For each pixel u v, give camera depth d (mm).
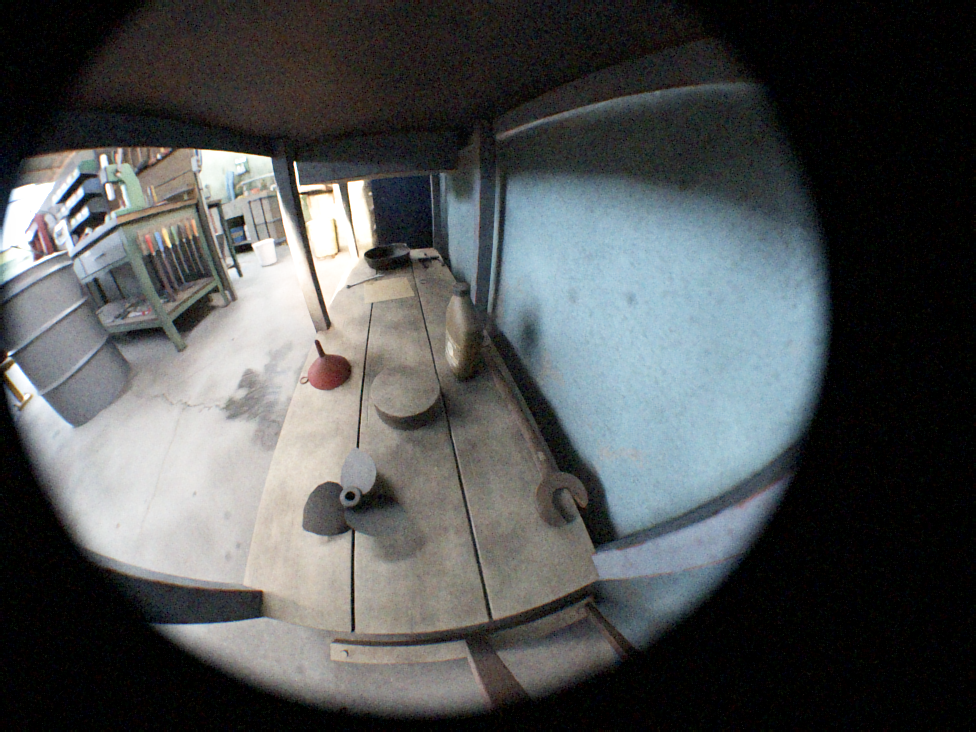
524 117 348
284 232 3319
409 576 197
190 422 607
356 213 2259
